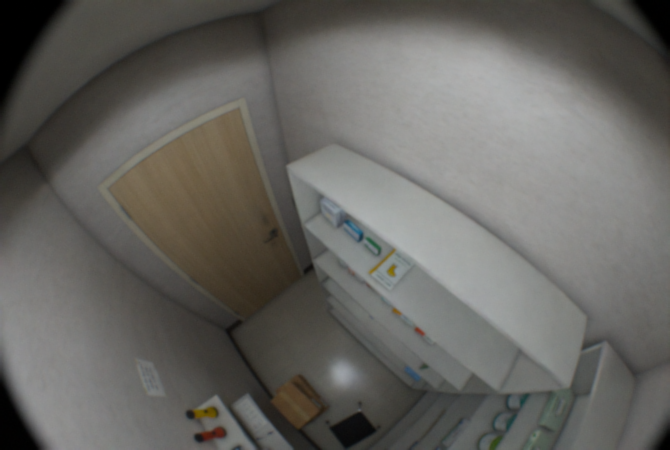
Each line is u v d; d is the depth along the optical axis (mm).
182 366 889
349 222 1059
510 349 682
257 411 982
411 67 473
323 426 1597
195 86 722
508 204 514
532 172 403
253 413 970
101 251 671
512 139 400
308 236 1240
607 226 266
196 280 1461
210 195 1195
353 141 875
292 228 2028
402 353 1370
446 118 512
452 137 538
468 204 635
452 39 332
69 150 322
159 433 354
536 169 389
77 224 493
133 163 685
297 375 1749
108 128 473
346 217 1161
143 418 343
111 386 305
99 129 431
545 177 378
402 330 1132
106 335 444
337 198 707
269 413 1388
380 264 959
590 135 220
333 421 1635
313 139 1091
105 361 354
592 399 209
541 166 373
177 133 804
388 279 911
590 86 155
